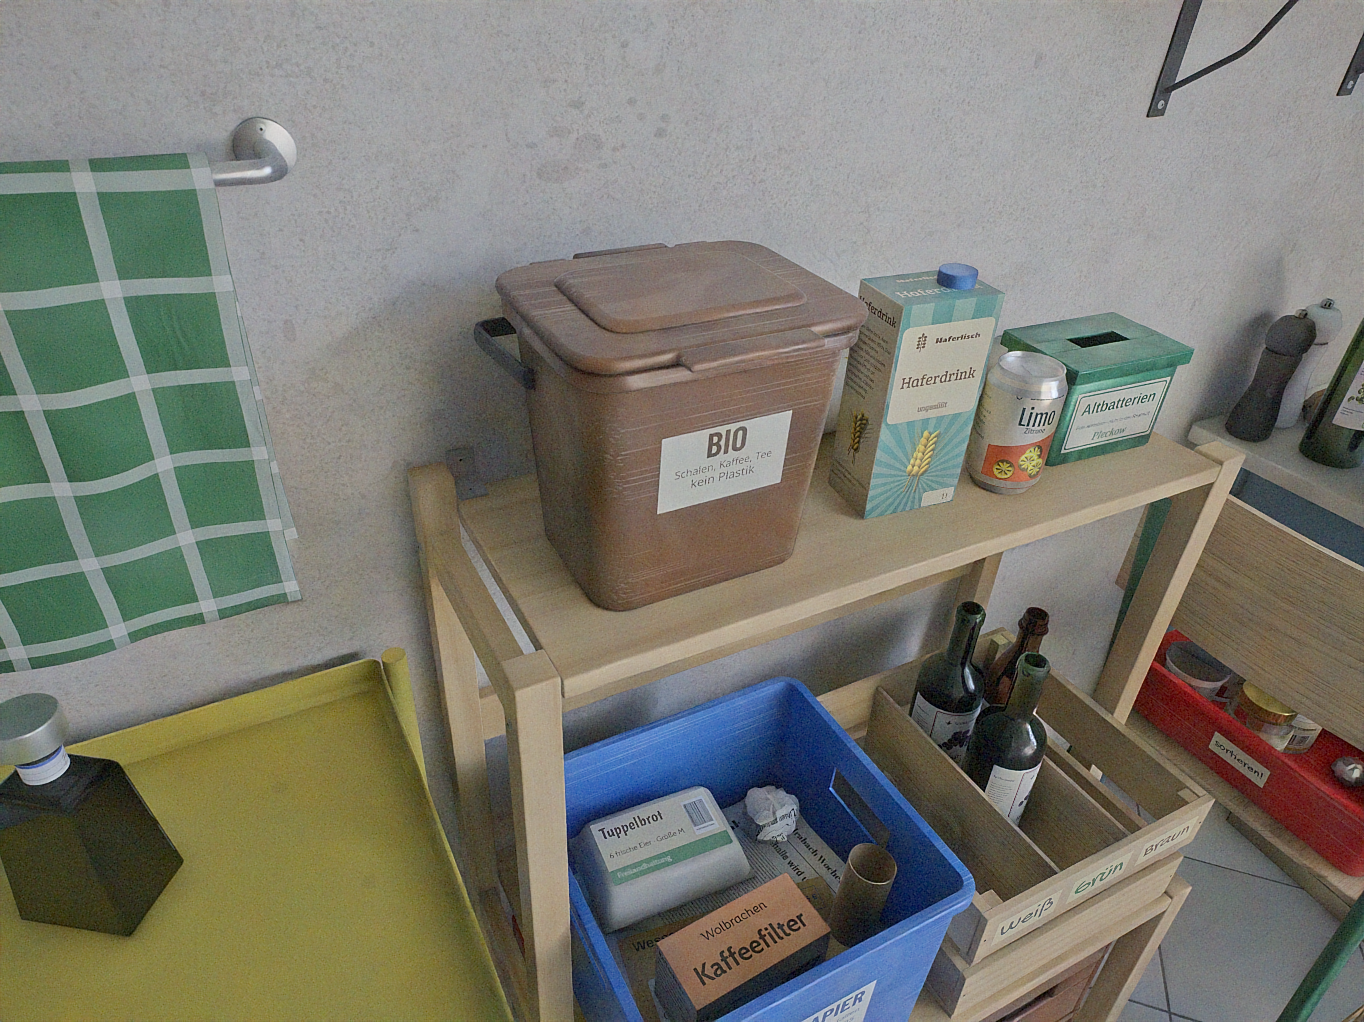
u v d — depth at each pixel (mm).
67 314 542
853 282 911
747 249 703
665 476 607
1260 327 1306
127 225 536
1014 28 847
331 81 611
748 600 687
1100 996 1212
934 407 742
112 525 614
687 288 613
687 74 722
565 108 691
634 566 644
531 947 769
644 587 661
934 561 742
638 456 587
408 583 845
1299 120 1108
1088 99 934
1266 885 1579
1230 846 1640
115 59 555
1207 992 1421
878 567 728
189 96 580
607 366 529
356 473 763
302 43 593
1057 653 1538
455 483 801
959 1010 936
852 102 805
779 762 1061
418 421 765
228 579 679
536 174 706
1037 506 812
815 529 768
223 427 620
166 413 601
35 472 579
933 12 798
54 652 640
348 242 667
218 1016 603
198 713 779
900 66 810
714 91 740
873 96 812
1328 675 961
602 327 566
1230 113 1045
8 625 621
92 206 523
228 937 646
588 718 1061
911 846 868
